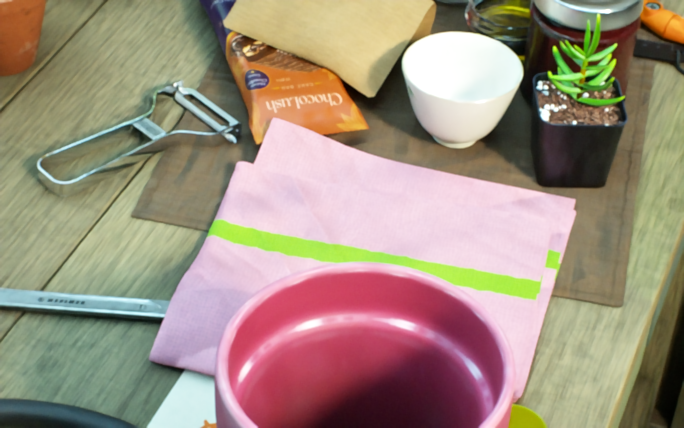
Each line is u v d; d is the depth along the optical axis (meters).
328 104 1.083
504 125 1.111
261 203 1.030
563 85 1.034
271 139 1.058
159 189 1.042
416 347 0.825
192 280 0.949
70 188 1.028
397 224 1.020
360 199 1.037
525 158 1.086
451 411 0.822
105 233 1.009
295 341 0.818
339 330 0.826
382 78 1.098
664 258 1.018
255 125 1.068
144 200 1.033
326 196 1.038
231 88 1.128
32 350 0.930
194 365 0.913
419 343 0.823
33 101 1.108
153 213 1.024
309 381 0.836
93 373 0.918
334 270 0.807
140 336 0.942
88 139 1.061
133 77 1.135
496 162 1.081
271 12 1.119
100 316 0.953
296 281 0.800
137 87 1.126
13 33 1.098
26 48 1.117
